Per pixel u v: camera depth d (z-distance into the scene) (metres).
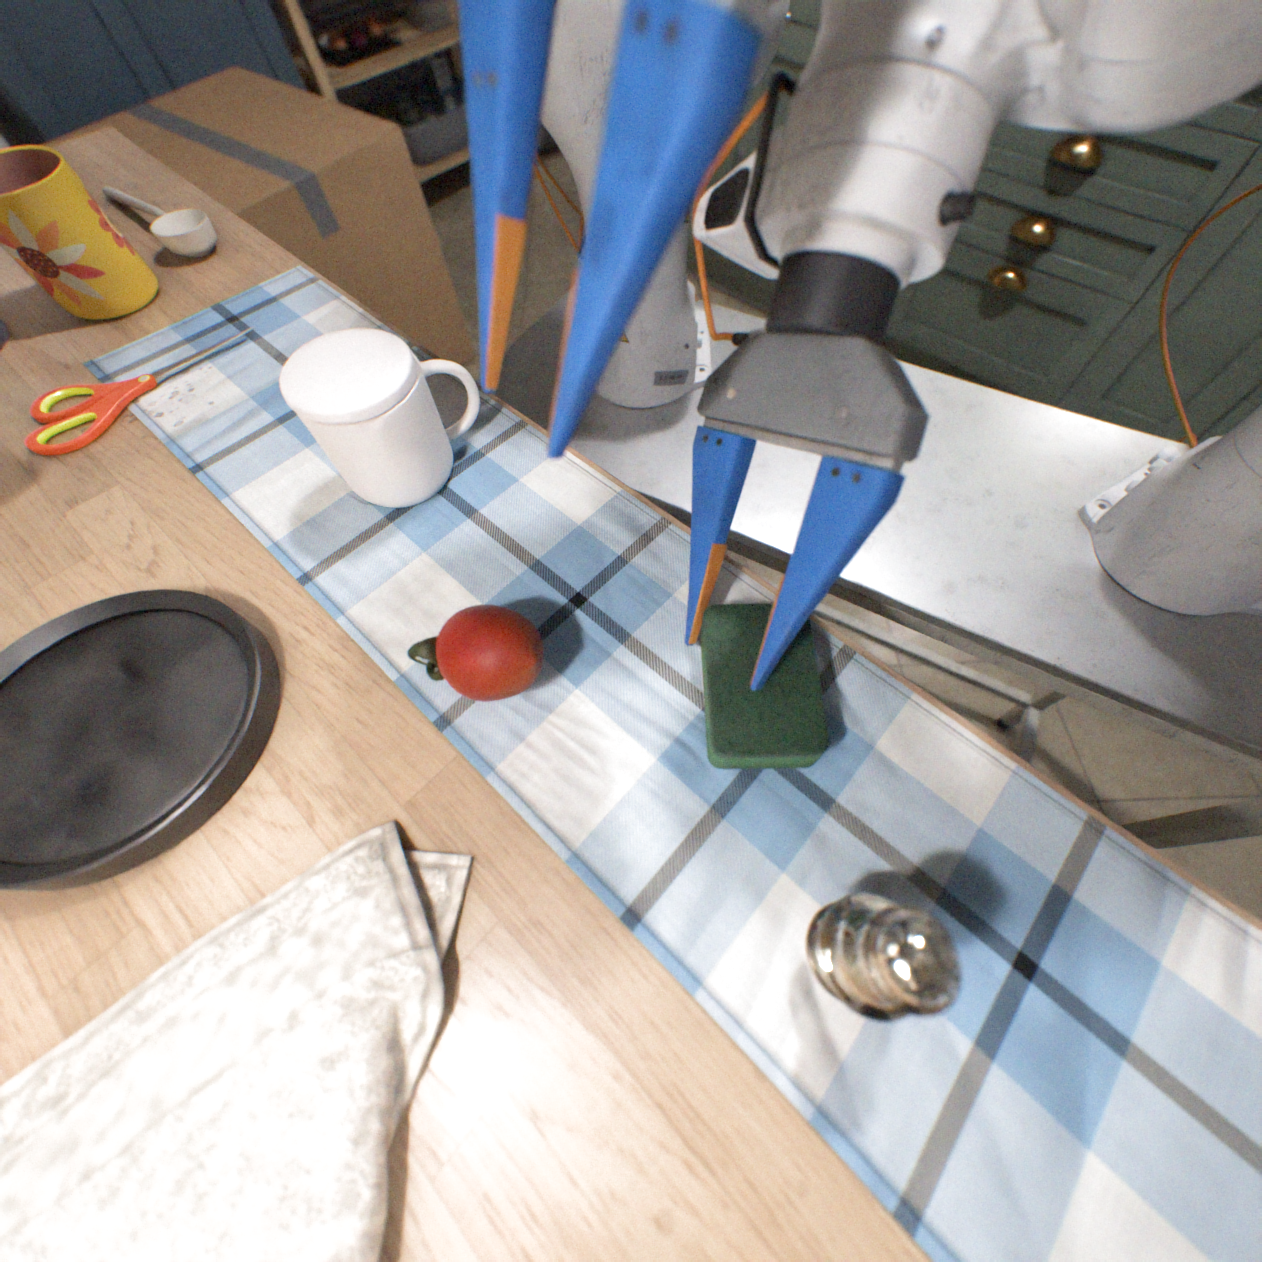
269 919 0.285
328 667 0.366
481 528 0.417
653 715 0.345
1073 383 1.476
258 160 1.298
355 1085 0.241
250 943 0.278
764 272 0.327
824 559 0.271
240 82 1.497
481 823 0.317
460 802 0.323
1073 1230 0.237
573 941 0.289
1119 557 0.576
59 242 0.491
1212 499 0.496
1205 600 0.547
